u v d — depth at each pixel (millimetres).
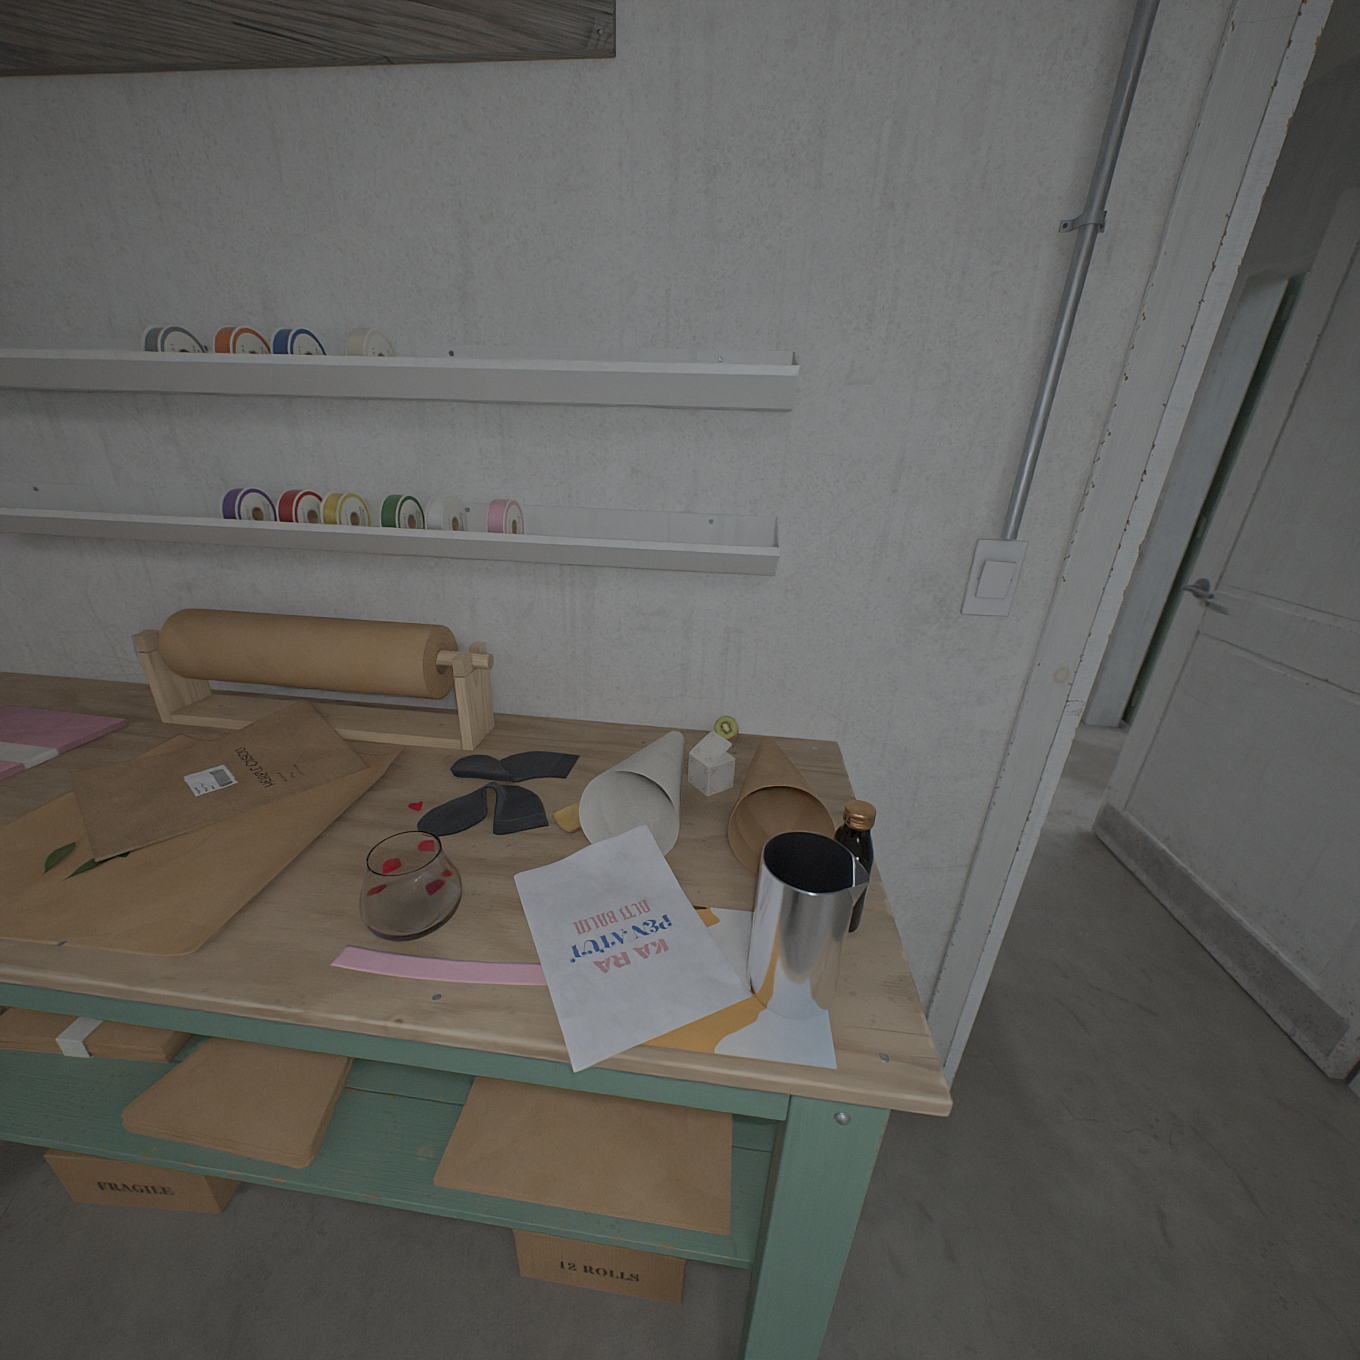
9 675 1170
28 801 786
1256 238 2385
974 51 665
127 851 693
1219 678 1781
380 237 808
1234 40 629
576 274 797
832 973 509
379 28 705
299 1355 938
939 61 671
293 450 940
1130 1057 1450
